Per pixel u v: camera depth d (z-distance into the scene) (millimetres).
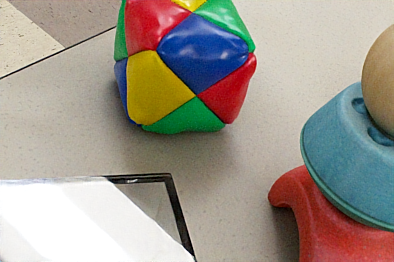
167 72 287
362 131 230
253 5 441
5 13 1610
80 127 312
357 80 403
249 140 336
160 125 311
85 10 1707
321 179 237
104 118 321
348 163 229
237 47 296
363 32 450
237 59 296
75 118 316
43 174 285
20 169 284
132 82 297
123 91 316
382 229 234
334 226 256
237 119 346
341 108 238
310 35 430
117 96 336
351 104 242
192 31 291
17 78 327
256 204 303
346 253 253
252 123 347
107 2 1762
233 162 321
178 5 306
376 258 254
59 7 1687
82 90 333
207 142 327
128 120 324
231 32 302
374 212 227
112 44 368
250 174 317
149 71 286
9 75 329
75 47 358
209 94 305
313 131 247
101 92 335
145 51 287
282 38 418
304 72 396
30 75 331
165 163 308
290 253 287
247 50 301
